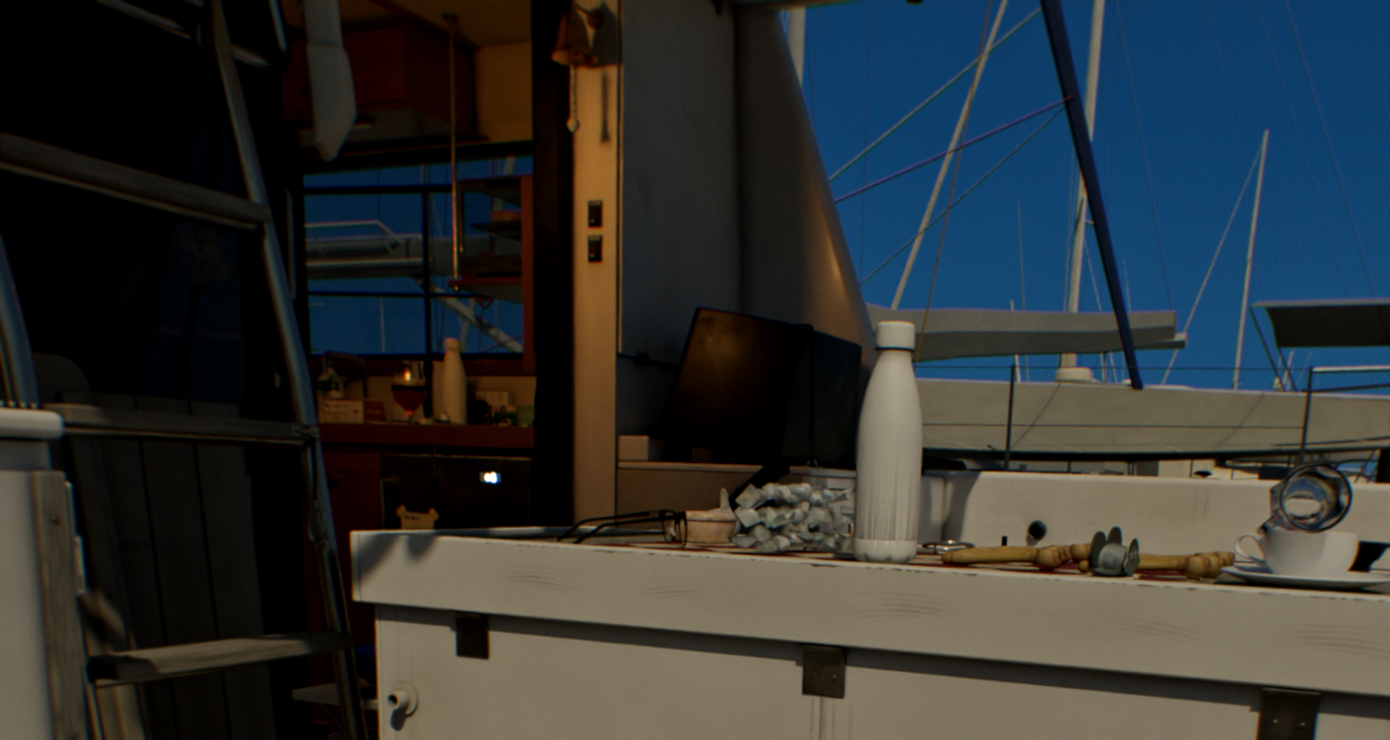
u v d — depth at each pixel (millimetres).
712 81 3077
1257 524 3266
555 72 2723
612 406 2872
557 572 1445
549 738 1513
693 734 1429
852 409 3109
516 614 1479
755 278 3342
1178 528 3348
